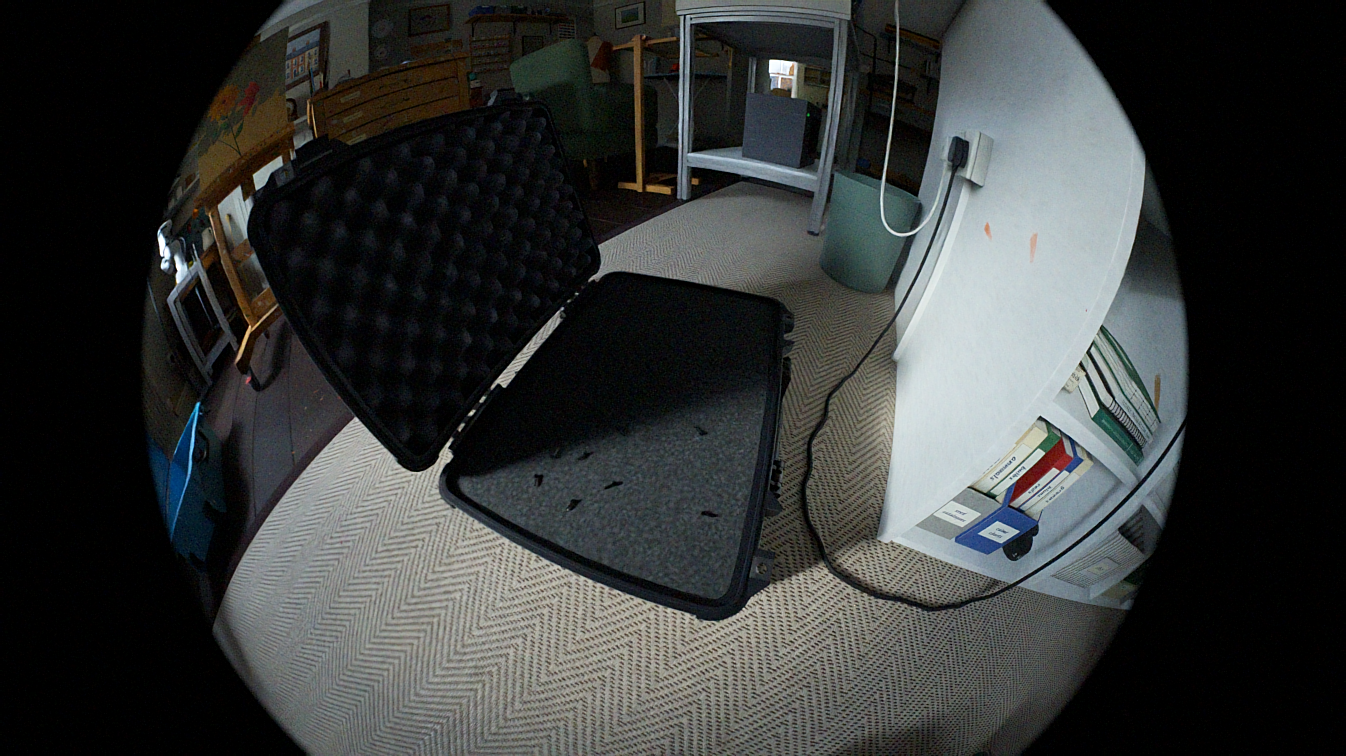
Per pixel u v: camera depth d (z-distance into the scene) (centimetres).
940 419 30.3
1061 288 10.7
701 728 18.8
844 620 26.5
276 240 11.1
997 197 22.1
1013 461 19.1
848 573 30.8
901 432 42.3
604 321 46.9
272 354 62.5
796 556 33.5
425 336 27.7
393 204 22.8
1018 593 19.4
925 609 24.1
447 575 29.6
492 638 24.9
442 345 30.9
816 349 61.3
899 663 20.2
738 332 45.2
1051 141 7.9
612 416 34.6
